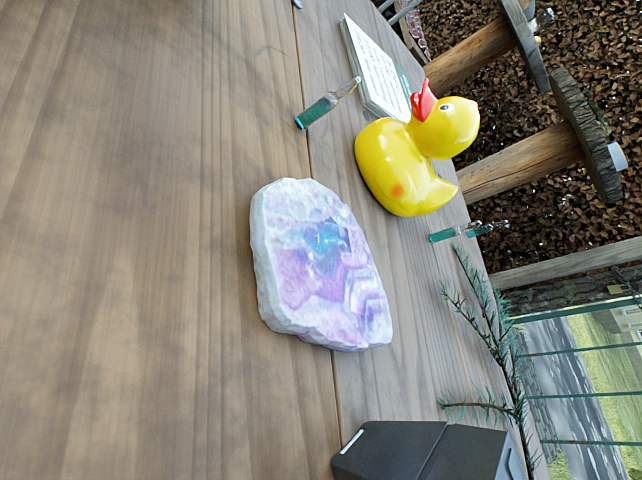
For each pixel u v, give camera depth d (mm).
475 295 345
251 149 177
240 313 137
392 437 151
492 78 2356
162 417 103
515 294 1868
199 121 156
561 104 1439
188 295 123
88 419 90
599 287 1632
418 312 260
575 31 2095
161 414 103
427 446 138
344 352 178
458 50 1805
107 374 96
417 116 239
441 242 357
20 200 95
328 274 165
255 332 140
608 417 6848
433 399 232
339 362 172
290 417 138
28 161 100
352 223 199
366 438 155
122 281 108
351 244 191
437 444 140
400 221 293
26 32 111
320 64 278
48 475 81
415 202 261
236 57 194
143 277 113
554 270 1589
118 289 106
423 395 224
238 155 168
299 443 138
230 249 144
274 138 195
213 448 111
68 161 108
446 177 466
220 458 112
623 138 1748
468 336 323
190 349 117
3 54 104
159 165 132
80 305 97
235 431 119
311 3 309
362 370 184
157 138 136
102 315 100
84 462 86
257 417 127
